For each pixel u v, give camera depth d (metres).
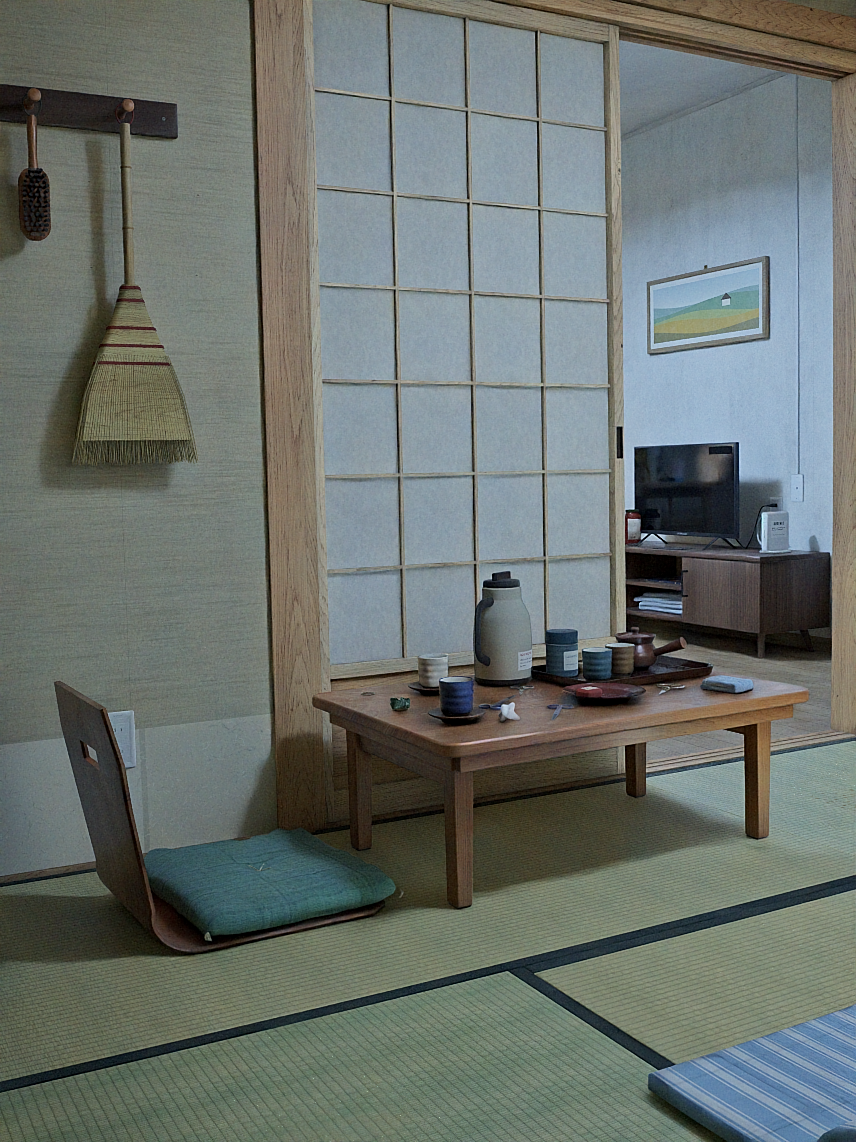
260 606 2.630
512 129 2.904
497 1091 1.551
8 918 2.203
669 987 1.854
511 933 2.090
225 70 2.516
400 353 2.801
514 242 2.927
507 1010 1.788
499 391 2.933
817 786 2.996
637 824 2.716
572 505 3.055
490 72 2.866
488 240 2.892
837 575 3.566
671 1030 1.710
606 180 3.035
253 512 2.609
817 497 5.149
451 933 2.096
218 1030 1.741
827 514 5.105
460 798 2.192
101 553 2.461
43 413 2.389
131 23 2.418
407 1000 1.831
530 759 2.205
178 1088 1.573
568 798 2.946
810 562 5.036
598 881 2.345
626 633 2.845
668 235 5.904
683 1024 1.727
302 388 2.638
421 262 2.812
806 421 5.179
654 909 2.187
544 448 2.991
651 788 3.020
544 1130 1.455
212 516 2.567
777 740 3.492
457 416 2.883
